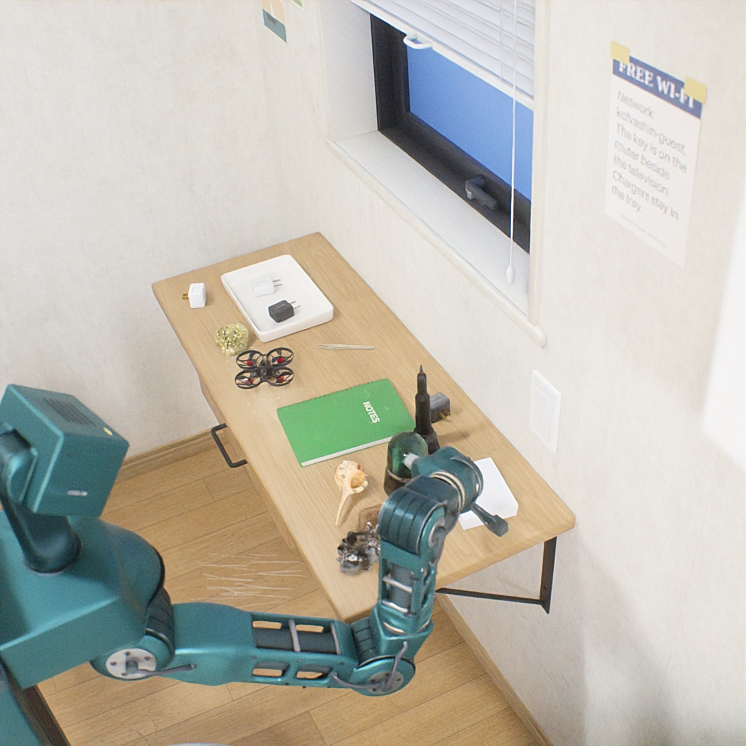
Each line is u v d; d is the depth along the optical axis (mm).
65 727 2081
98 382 2502
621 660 1523
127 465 2688
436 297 1740
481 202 1701
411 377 1797
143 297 2425
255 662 1212
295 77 2036
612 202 1152
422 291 1790
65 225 2222
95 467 970
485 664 2141
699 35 916
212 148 2286
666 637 1366
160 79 2132
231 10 2115
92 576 1024
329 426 1689
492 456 1624
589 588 1550
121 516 2586
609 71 1070
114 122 2139
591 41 1080
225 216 2405
